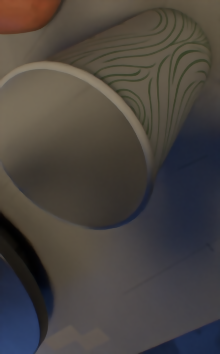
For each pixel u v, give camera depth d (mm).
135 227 387
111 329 475
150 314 436
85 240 422
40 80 246
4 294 438
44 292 492
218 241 357
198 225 357
